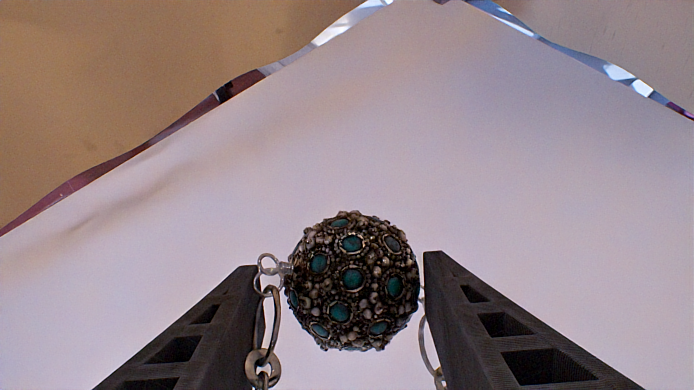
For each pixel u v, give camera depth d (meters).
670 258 0.298
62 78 0.340
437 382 0.111
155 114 0.399
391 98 0.402
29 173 0.368
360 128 0.387
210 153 0.390
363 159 0.369
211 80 0.424
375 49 0.439
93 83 0.353
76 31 0.327
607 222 0.316
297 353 0.291
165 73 0.388
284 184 0.364
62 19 0.318
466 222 0.328
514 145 0.360
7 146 0.347
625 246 0.306
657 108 0.364
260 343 0.103
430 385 0.273
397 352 0.285
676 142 0.345
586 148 0.351
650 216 0.315
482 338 0.069
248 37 0.418
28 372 0.304
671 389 0.258
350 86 0.415
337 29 1.333
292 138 0.389
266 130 0.398
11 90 0.329
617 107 0.369
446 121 0.381
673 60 0.350
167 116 0.408
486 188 0.342
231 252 0.336
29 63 0.324
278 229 0.342
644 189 0.327
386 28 0.454
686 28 0.331
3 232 1.504
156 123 0.404
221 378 0.072
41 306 0.329
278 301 0.092
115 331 0.313
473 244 0.319
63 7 0.315
